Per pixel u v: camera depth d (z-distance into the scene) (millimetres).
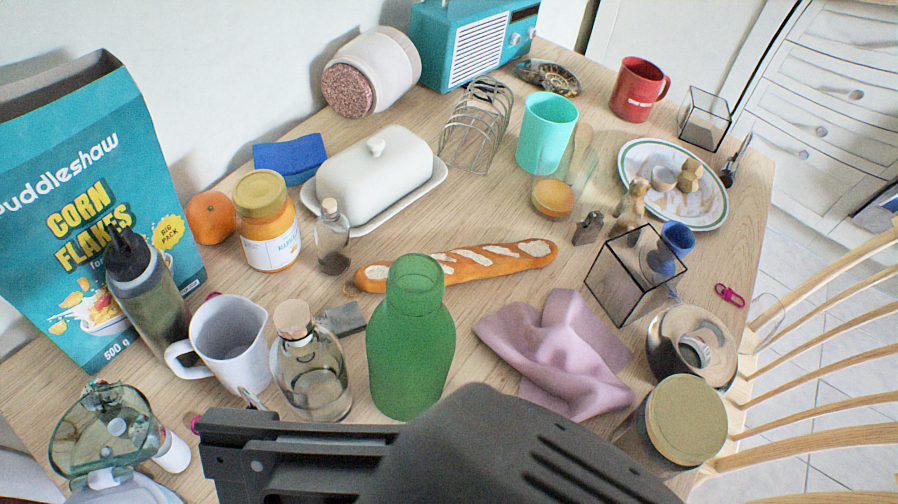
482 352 541
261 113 681
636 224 611
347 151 627
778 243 1764
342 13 702
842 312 1572
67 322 407
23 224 324
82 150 337
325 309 557
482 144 738
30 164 307
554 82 861
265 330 534
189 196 641
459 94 827
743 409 817
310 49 691
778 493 1153
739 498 1141
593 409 477
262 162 653
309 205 627
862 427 524
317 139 688
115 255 364
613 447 103
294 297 563
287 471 153
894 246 1481
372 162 617
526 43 895
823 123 1398
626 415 505
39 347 482
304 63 698
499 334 548
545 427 66
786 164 1562
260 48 607
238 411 189
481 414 59
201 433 180
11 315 462
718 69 1509
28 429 426
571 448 63
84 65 350
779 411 1308
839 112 1346
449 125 665
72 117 318
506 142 759
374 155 622
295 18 628
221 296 449
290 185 663
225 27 537
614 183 727
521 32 856
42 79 328
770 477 1180
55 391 454
